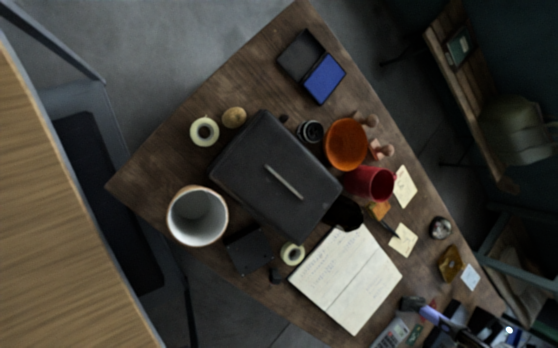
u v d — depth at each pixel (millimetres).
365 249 709
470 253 952
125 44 1203
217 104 525
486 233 2639
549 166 1835
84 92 1045
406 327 828
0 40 401
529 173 1995
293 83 580
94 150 1006
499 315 1115
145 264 1138
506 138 1543
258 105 557
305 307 674
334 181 556
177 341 1496
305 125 557
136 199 489
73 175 478
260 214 503
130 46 1213
